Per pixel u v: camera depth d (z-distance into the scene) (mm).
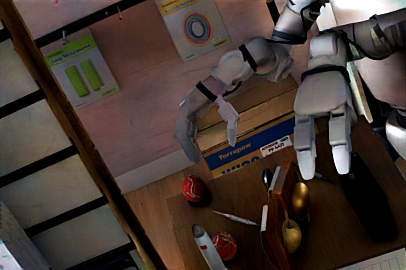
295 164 1669
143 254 1415
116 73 2856
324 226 1526
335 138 1255
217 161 2732
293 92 2755
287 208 1488
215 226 1624
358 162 1484
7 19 1143
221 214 1636
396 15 1324
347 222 1514
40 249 1259
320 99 1282
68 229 1249
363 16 1573
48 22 2696
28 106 1117
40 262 1206
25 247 1184
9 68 1079
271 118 2696
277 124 2708
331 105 1269
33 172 1178
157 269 1485
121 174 3098
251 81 2986
